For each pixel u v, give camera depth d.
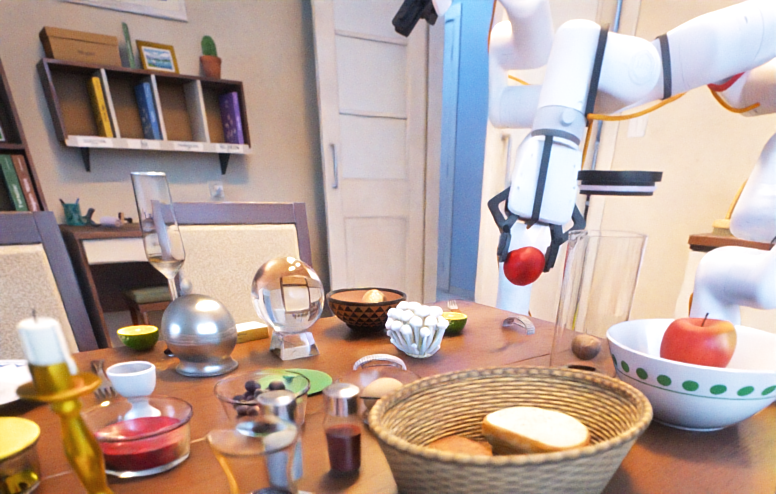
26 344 0.317
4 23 2.362
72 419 0.351
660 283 2.318
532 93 1.200
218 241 1.376
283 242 1.437
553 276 2.553
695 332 0.571
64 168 2.689
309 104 3.244
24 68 2.457
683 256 2.207
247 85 3.009
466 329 0.990
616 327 0.656
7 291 0.929
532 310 2.562
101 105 2.510
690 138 2.053
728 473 0.514
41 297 0.960
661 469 0.519
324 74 2.762
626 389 0.496
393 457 0.404
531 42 1.108
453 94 4.483
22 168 2.381
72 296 0.994
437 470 0.382
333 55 2.744
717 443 0.573
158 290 2.831
